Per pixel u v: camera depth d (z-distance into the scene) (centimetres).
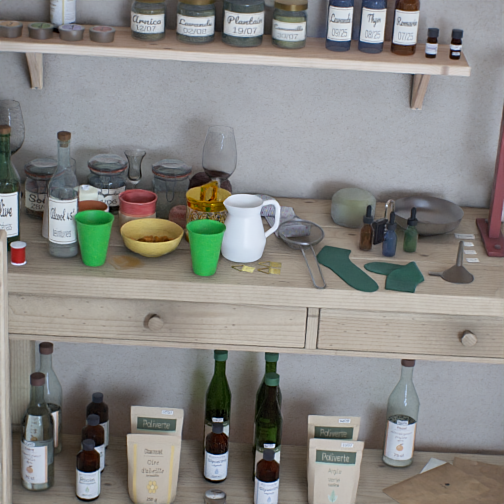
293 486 358.7
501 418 385.8
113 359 378.9
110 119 352.2
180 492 353.5
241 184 359.1
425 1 340.5
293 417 385.9
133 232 327.0
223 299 312.8
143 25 330.2
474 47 344.9
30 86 348.9
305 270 320.3
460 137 354.1
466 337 316.3
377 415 385.6
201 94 349.7
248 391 382.7
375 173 357.8
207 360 379.0
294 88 349.1
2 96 350.0
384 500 355.3
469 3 340.5
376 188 359.4
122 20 342.3
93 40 329.8
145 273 314.3
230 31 330.6
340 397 383.4
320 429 353.8
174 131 353.5
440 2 340.6
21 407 372.0
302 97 350.1
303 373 380.6
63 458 364.4
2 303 186.8
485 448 389.6
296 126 353.0
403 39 331.6
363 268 323.0
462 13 341.5
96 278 311.0
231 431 387.7
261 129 353.3
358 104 350.7
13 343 364.5
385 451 368.8
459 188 359.4
